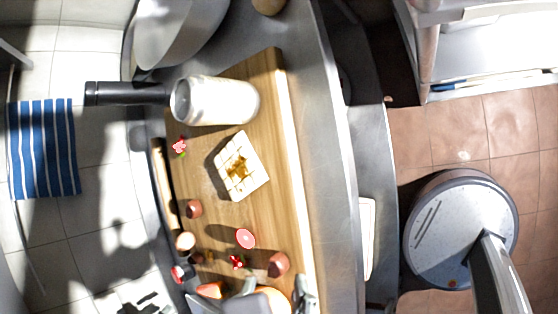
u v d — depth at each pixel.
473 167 0.762
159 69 0.572
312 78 0.294
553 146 0.472
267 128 0.320
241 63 0.336
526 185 0.585
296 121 0.318
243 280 0.410
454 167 0.821
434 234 0.690
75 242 0.431
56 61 0.407
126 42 0.567
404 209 0.989
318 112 0.296
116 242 0.544
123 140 0.616
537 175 0.542
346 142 0.293
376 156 0.835
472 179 0.594
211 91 0.242
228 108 0.269
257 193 0.349
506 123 0.636
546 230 0.492
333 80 0.287
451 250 0.646
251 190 0.349
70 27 0.428
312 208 0.320
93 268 0.457
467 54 0.327
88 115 0.515
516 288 0.266
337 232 0.300
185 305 0.671
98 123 0.544
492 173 0.703
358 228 0.300
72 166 0.427
